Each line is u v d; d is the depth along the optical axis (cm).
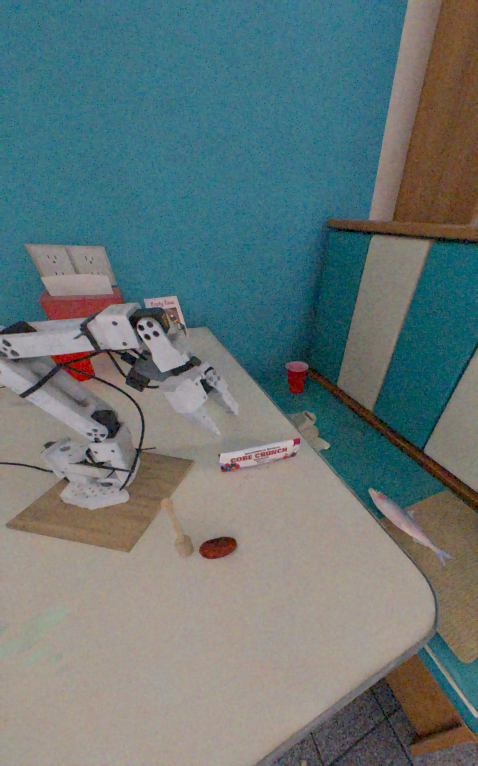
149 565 37.4
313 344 136.4
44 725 26.7
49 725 26.6
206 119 83.2
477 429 76.5
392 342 95.1
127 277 94.7
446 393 82.1
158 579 36.1
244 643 31.1
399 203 118.0
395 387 97.7
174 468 49.9
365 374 109.2
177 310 94.7
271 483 49.0
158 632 31.8
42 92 70.8
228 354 92.1
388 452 96.0
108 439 38.4
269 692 28.2
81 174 79.1
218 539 37.8
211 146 86.4
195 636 31.5
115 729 26.4
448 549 68.5
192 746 25.6
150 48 73.6
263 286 114.9
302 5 80.8
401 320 90.6
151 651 30.5
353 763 76.7
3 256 81.6
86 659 30.0
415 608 34.3
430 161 104.2
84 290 83.9
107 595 34.6
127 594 34.7
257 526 42.3
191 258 99.2
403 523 70.6
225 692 28.1
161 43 73.9
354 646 31.2
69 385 36.0
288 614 33.3
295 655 30.4
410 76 99.1
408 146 110.1
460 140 95.2
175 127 81.5
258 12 78.0
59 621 32.5
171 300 92.9
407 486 84.2
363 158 105.5
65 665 29.7
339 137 98.9
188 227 94.2
